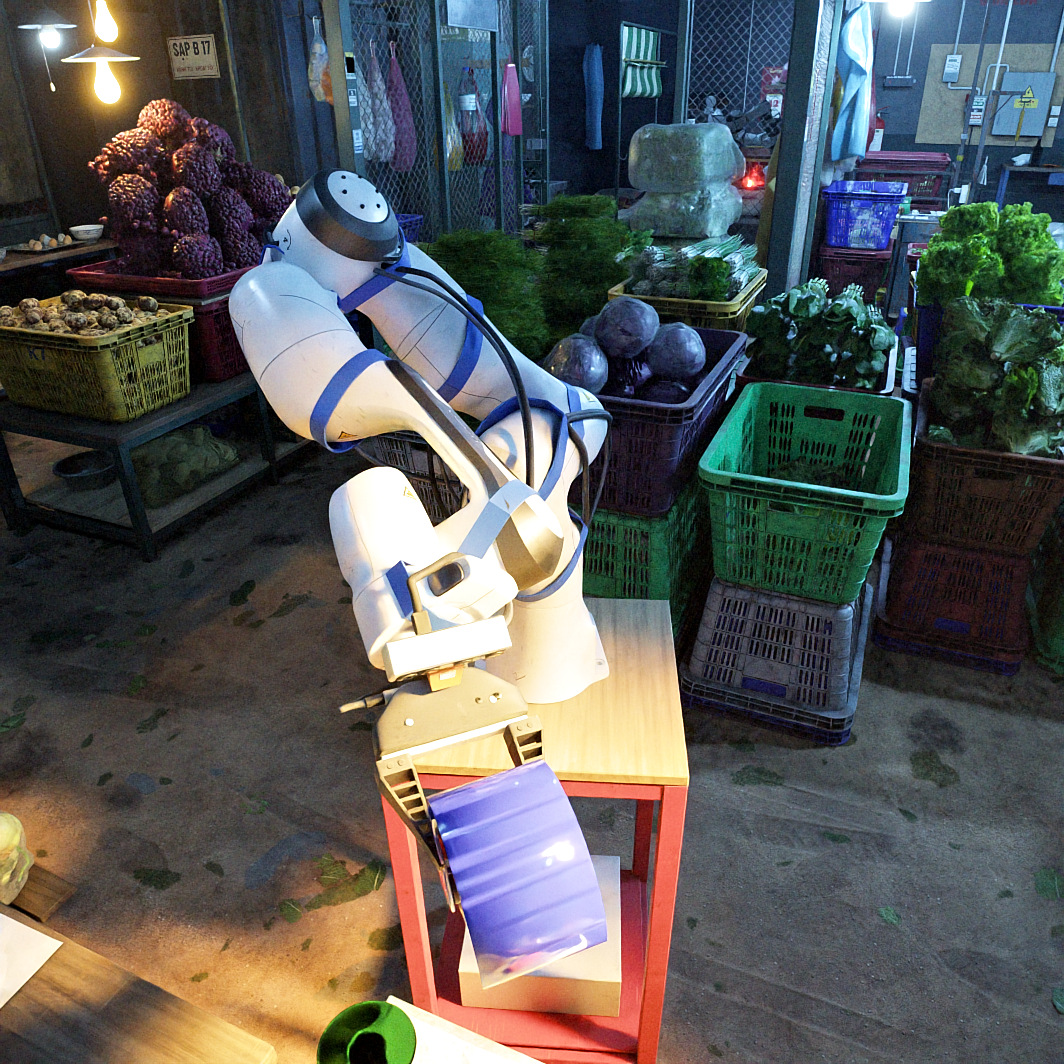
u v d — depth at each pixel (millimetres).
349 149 3545
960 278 2352
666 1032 1437
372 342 3960
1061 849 1764
